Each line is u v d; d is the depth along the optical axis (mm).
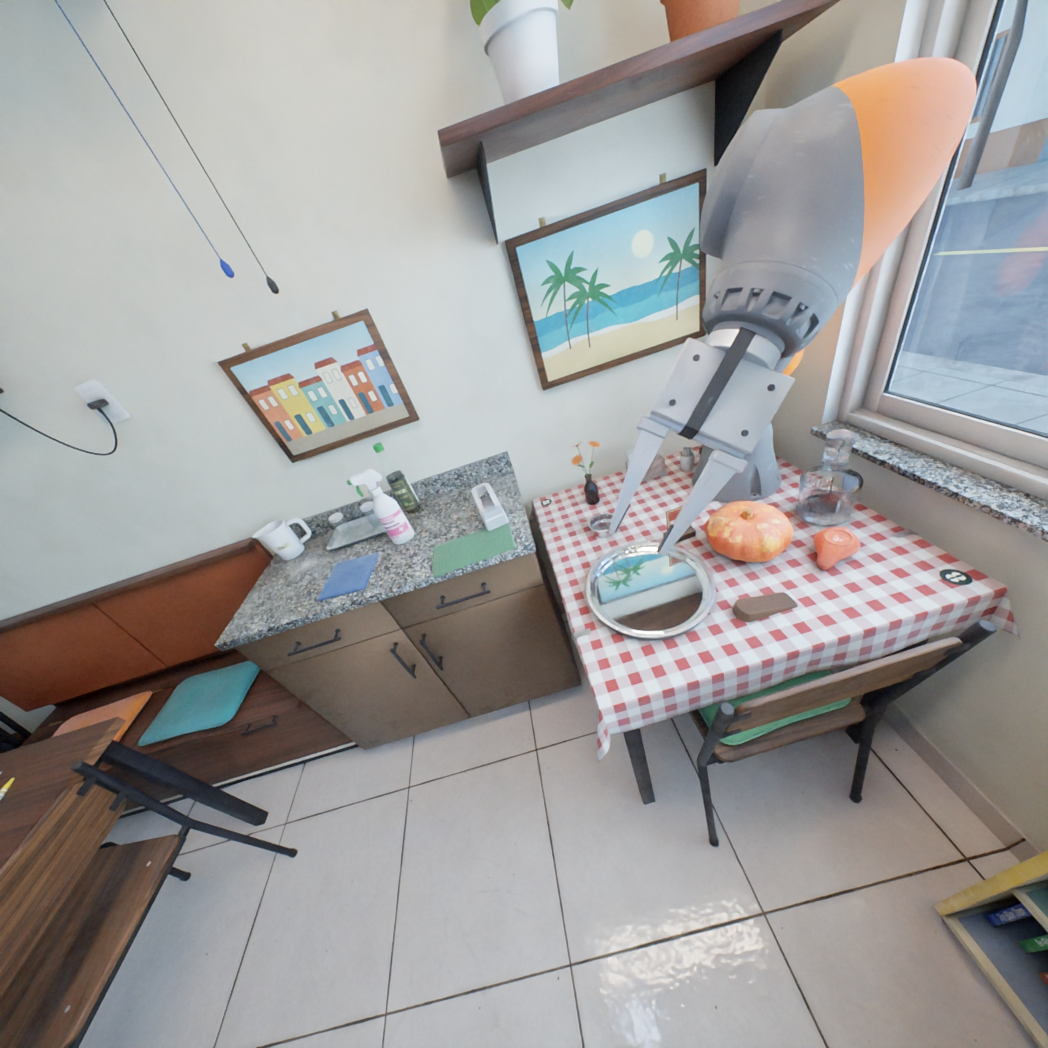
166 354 1018
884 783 1049
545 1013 900
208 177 808
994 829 917
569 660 1322
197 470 1205
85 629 1428
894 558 787
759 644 725
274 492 1285
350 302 1012
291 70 774
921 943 831
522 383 1199
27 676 1498
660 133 910
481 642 1197
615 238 1000
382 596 999
